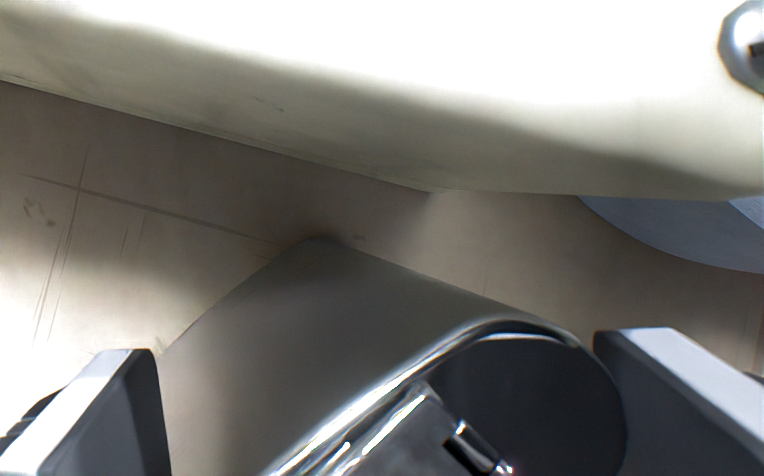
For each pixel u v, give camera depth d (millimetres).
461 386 74
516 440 73
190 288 170
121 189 174
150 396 92
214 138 173
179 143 174
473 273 164
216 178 172
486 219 165
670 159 69
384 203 168
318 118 92
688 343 69
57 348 171
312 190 170
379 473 70
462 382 75
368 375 79
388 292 99
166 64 82
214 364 125
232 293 163
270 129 120
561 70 68
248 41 73
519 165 85
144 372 91
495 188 117
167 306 170
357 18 70
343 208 169
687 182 71
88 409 74
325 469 73
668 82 67
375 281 107
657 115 68
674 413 60
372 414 75
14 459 65
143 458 85
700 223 132
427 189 155
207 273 170
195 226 171
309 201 169
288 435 79
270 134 129
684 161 69
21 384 171
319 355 94
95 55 90
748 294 158
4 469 63
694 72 67
